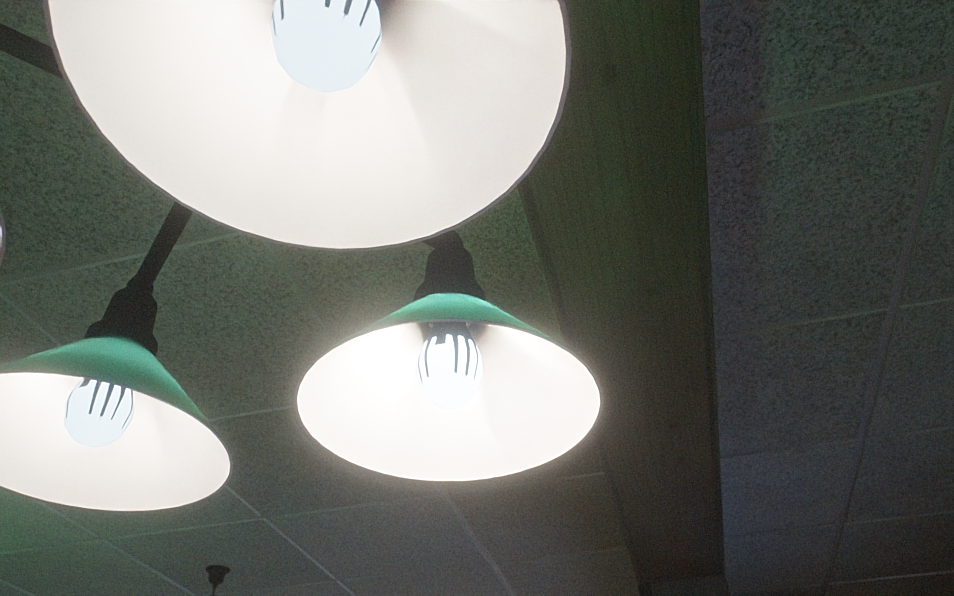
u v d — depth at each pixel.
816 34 1.176
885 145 1.345
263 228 0.491
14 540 2.653
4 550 2.734
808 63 1.216
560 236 1.216
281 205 0.493
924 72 1.231
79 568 2.861
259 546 2.717
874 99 1.269
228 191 0.480
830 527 2.641
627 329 1.407
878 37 1.181
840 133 1.323
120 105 0.427
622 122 1.045
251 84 0.475
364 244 0.500
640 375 1.525
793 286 1.640
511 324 0.570
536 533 2.654
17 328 1.724
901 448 2.206
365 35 0.408
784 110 1.292
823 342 1.799
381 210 0.498
